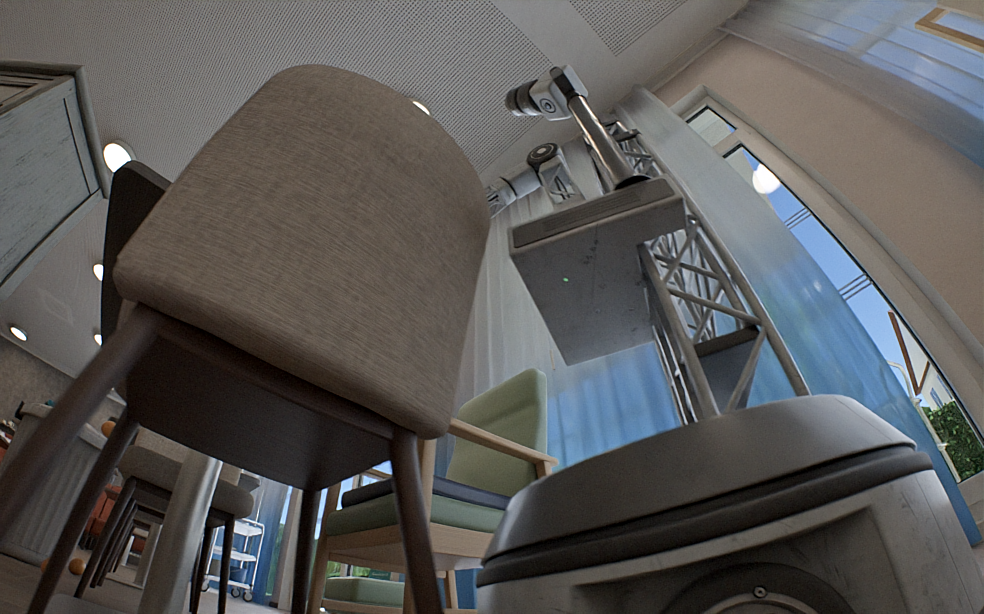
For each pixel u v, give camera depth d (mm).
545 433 1415
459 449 1652
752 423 288
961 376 763
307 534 560
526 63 2690
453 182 634
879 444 228
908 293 1011
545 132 3105
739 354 475
